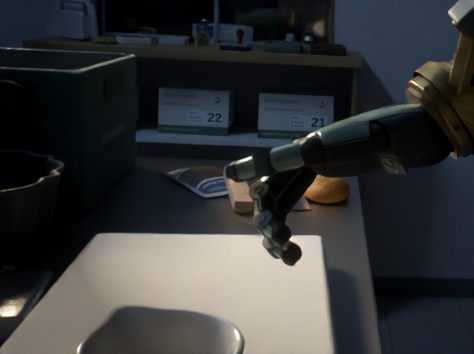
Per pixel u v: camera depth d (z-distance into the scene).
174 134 2.409
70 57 1.181
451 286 2.833
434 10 2.673
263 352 0.542
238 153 2.690
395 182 2.758
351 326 0.672
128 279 0.663
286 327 0.586
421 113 0.418
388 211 2.773
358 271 0.811
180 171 1.165
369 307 0.717
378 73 2.690
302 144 0.407
